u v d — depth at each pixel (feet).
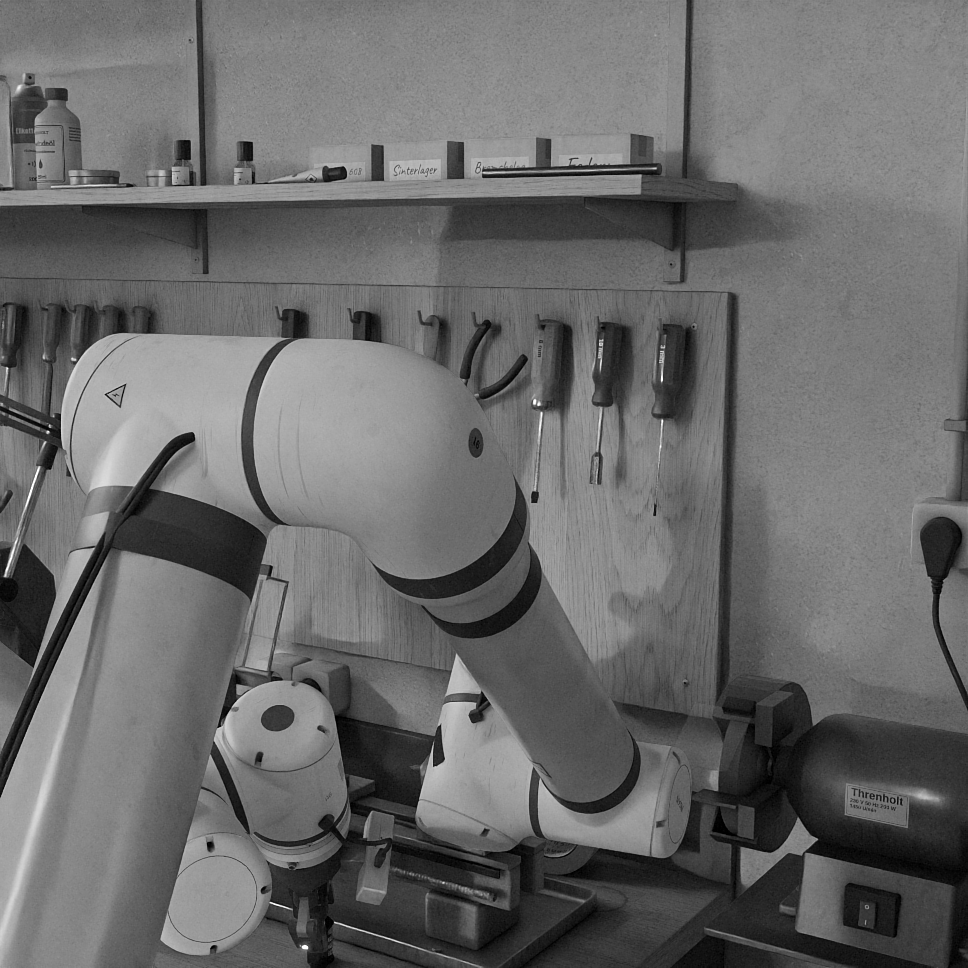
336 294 6.539
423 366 2.985
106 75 7.203
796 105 5.402
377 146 5.939
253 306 6.802
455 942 5.339
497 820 4.525
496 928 5.388
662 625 5.888
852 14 5.252
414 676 6.673
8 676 3.675
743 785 4.831
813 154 5.392
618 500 5.921
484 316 6.145
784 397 5.571
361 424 2.903
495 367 6.148
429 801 4.581
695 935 5.641
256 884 3.877
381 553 3.129
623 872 6.007
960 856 4.509
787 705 4.787
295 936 4.843
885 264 5.304
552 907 5.655
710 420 5.664
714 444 5.668
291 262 6.743
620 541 5.940
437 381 2.970
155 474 2.991
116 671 2.888
